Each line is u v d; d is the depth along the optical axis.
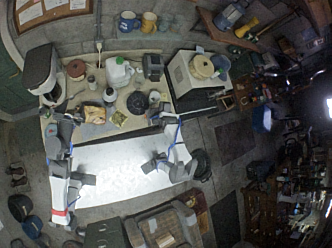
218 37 0.632
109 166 0.794
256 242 2.020
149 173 0.887
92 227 1.250
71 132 0.401
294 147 2.938
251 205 2.303
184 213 1.343
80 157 0.730
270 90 2.158
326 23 0.195
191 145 2.134
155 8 0.609
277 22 0.702
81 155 0.735
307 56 1.664
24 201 0.873
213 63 1.027
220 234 2.089
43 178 1.217
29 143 1.200
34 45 0.472
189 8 0.654
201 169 2.137
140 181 0.854
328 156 2.957
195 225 1.302
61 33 0.525
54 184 0.330
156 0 0.556
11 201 0.609
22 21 0.240
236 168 2.467
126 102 0.874
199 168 2.125
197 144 2.181
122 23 0.549
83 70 0.766
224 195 2.253
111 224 1.316
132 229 1.186
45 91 0.532
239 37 0.710
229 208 2.259
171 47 1.060
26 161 1.140
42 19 0.344
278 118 3.388
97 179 0.748
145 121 0.978
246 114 2.849
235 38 0.710
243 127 2.725
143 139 0.911
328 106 2.910
